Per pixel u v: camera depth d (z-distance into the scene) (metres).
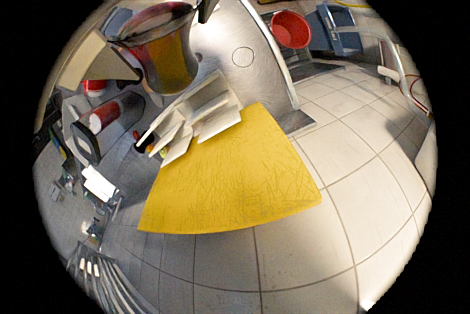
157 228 0.170
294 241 0.141
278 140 0.165
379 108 0.152
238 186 0.149
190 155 0.293
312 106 0.325
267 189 0.124
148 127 0.349
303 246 0.128
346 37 0.283
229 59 0.237
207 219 0.136
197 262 0.185
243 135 0.223
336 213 0.130
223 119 0.277
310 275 0.089
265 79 0.276
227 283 0.132
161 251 0.242
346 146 0.183
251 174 0.151
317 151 0.222
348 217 0.112
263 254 0.150
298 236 0.143
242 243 0.181
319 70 0.465
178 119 0.332
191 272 0.169
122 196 0.708
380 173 0.104
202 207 0.155
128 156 0.435
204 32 0.180
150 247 0.271
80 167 0.471
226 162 0.195
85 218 0.821
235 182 0.156
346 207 0.124
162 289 0.142
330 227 0.123
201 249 0.206
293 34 0.478
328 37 0.338
